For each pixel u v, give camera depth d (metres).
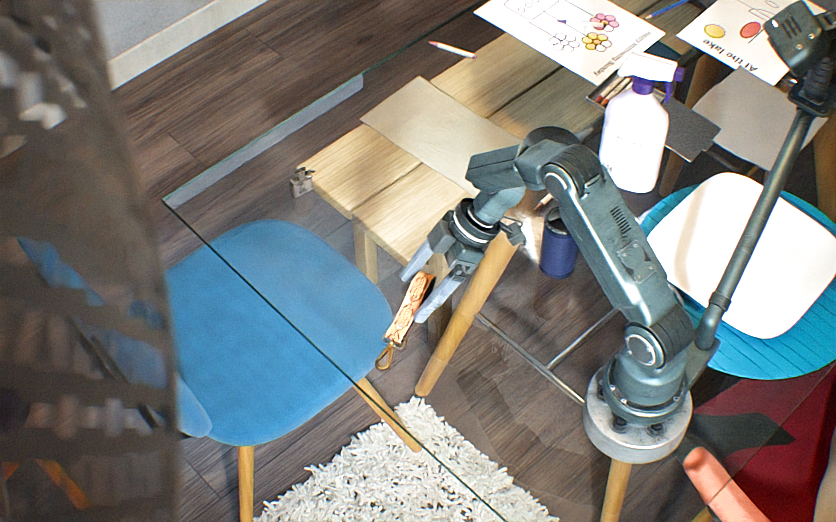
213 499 2.295
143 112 3.031
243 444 1.880
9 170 2.902
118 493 0.173
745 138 1.894
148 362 1.527
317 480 2.295
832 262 1.689
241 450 2.014
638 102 1.685
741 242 1.482
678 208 1.759
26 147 0.132
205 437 2.390
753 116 1.929
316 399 1.909
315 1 3.322
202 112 3.025
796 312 1.629
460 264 1.582
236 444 1.881
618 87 1.959
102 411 0.166
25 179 0.133
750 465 1.822
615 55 2.030
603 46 2.046
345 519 2.246
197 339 1.989
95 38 0.185
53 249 1.622
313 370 1.939
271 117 3.008
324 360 1.952
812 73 1.458
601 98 1.946
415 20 3.258
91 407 2.436
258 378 1.930
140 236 0.210
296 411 1.892
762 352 1.611
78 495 2.140
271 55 3.168
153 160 2.914
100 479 2.321
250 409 1.891
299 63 3.144
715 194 1.787
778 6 2.131
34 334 2.562
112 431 2.397
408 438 2.294
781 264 1.704
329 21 3.260
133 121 3.009
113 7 2.928
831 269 1.679
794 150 1.488
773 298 1.662
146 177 2.876
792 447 1.848
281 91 3.072
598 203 1.339
